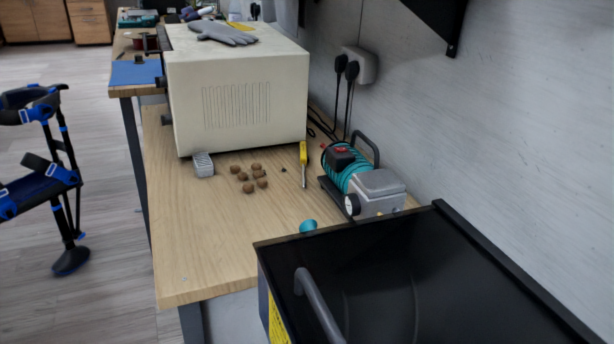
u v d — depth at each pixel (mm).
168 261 728
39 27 5126
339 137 1209
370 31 1017
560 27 547
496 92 671
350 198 780
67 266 1793
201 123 1000
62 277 1782
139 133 3073
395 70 940
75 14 4971
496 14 645
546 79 580
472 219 773
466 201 781
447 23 712
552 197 600
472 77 717
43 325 1560
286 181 982
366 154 1122
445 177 830
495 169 699
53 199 1673
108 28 5187
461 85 746
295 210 881
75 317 1601
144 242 2010
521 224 663
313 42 1373
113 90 1346
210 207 877
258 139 1082
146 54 1008
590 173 539
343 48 1082
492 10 651
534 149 618
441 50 782
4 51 4934
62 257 1806
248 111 1028
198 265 723
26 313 1603
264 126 1068
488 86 685
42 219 2127
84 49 5125
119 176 2531
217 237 792
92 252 1930
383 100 1010
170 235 790
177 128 983
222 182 966
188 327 729
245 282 709
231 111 1012
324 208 892
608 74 497
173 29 1184
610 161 511
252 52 988
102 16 5092
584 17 513
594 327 564
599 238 540
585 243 560
